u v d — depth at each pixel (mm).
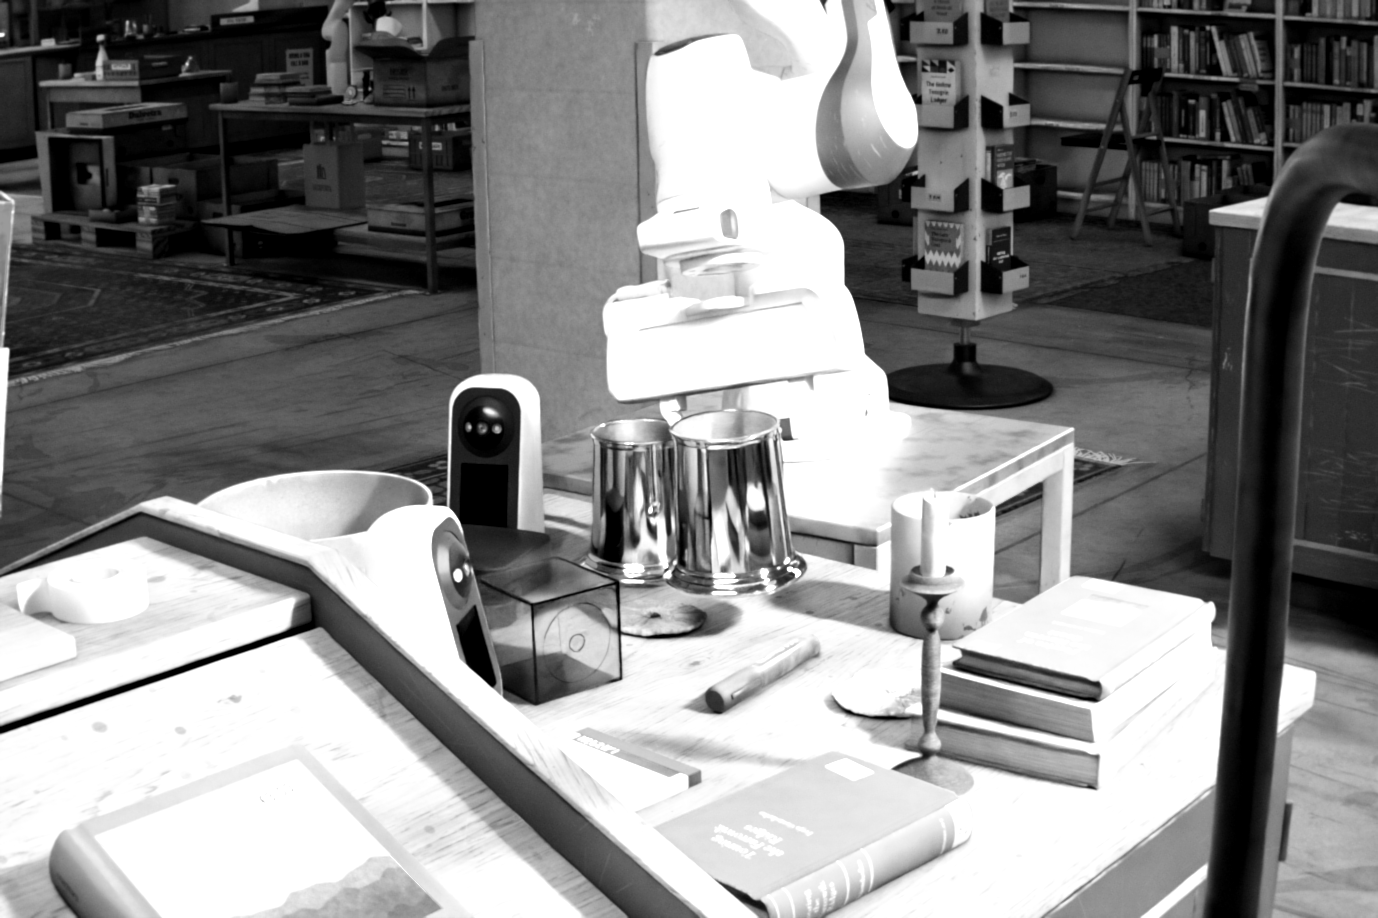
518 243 3110
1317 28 8714
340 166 8510
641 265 2941
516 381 1641
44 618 1004
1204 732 1267
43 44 14091
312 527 1501
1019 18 5539
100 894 787
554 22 2956
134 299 7761
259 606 1022
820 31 1828
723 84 1455
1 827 841
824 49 1830
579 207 3003
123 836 815
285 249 8899
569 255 3039
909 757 1248
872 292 7468
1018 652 1238
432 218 7579
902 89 1500
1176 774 1205
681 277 2966
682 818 1098
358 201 8626
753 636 1476
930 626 1176
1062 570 2061
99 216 9136
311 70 13945
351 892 833
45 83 10971
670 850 919
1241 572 877
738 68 1468
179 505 1140
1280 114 8673
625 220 2944
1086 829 1133
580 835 937
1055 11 9662
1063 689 1208
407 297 7602
